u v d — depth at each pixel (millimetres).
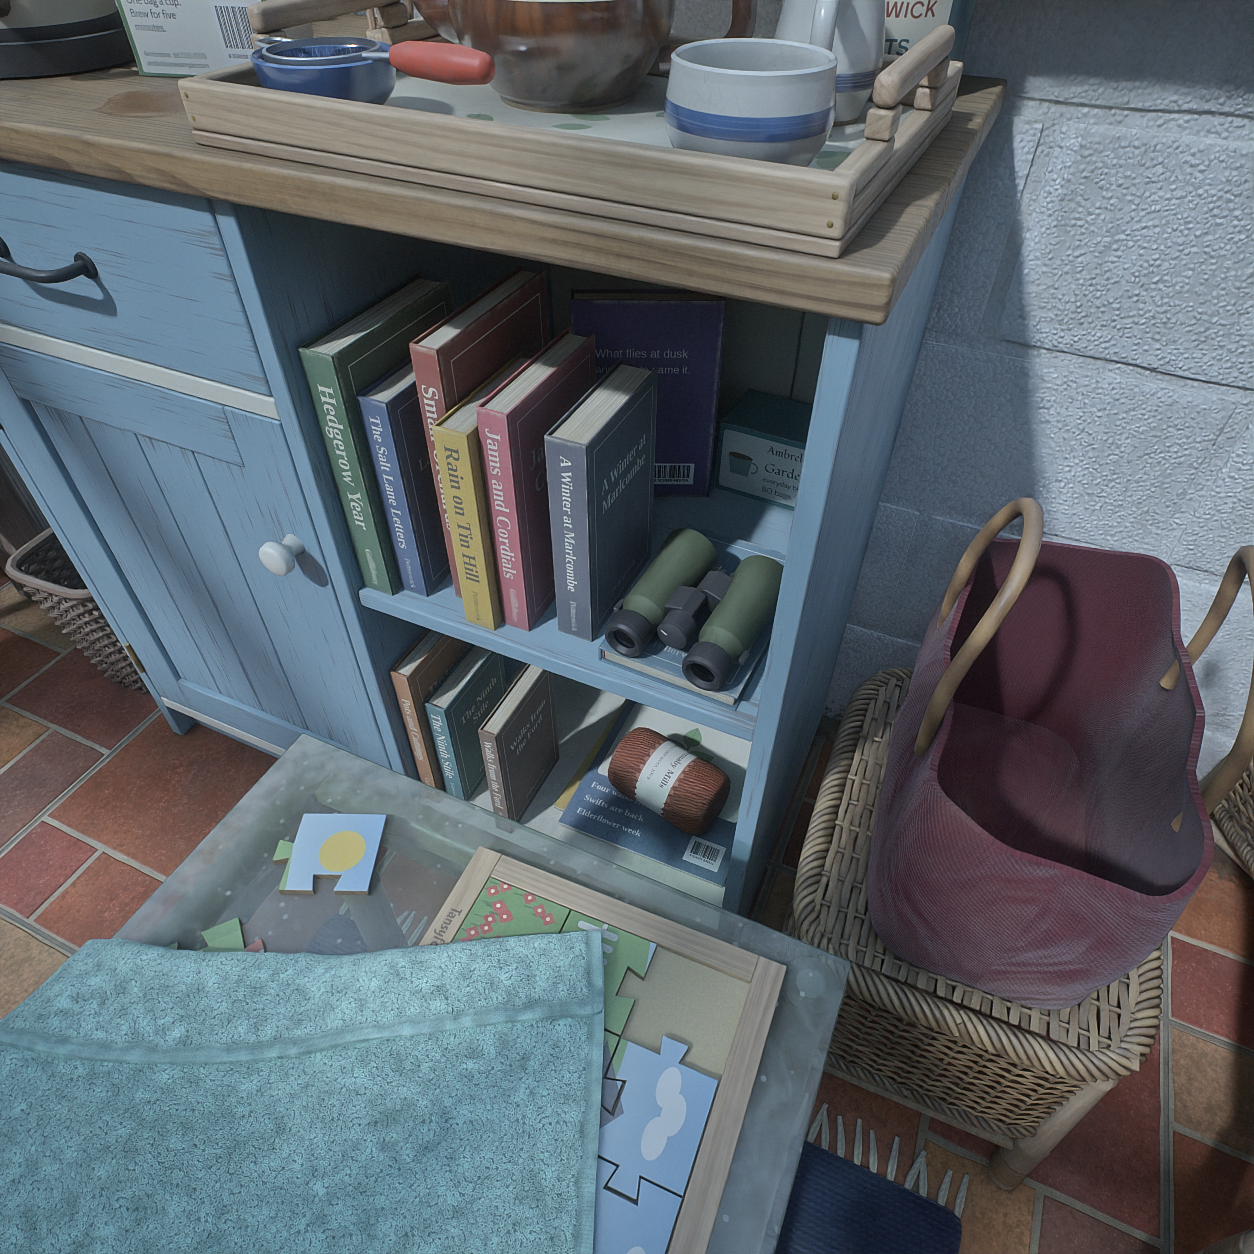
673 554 713
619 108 548
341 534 730
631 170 402
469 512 648
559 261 442
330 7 553
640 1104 441
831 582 684
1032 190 704
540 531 694
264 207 501
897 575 1007
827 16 436
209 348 628
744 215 392
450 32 554
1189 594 869
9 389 786
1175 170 653
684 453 841
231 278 573
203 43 616
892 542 980
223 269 570
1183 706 628
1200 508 809
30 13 617
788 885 1032
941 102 513
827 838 739
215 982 477
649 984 492
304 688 945
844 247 389
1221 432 762
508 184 437
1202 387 745
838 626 943
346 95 480
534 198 434
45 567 1152
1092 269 719
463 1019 463
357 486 686
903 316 575
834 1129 841
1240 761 506
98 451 806
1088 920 514
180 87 489
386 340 653
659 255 416
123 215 577
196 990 474
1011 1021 629
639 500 729
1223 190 648
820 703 1080
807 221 381
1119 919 503
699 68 381
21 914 998
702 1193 413
